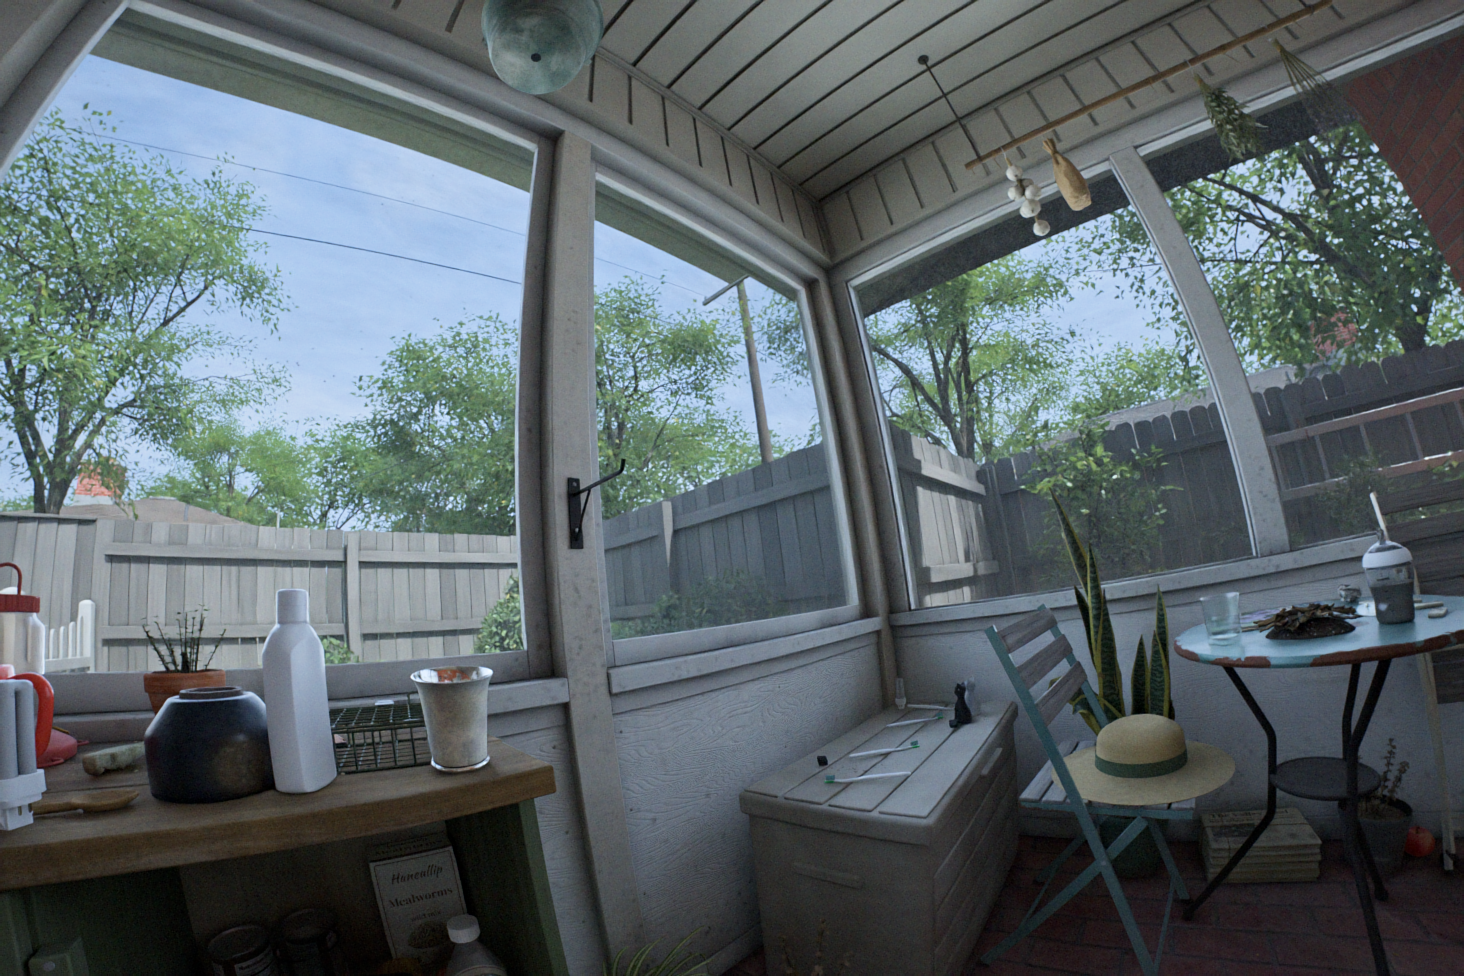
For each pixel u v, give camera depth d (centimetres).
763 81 137.5
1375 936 33.2
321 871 48.1
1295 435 196.4
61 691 33.4
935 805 76.8
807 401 181.9
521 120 103.8
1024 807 81.2
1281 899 60.5
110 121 41.1
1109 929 76.9
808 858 87.5
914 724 130.6
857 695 155.5
